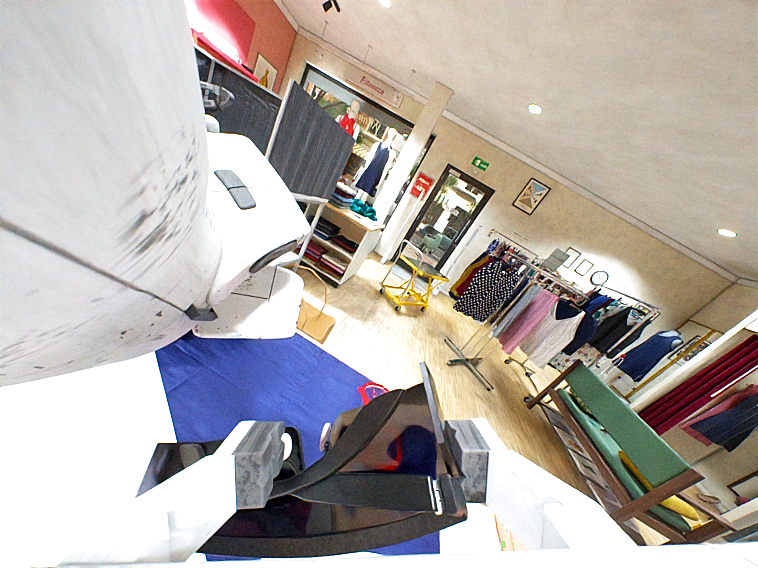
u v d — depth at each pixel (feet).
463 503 0.211
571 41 6.029
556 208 13.842
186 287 0.232
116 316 0.170
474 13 6.817
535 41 6.578
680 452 10.752
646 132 7.347
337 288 9.134
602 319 8.017
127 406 0.845
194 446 0.365
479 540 1.068
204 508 0.201
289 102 3.996
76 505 0.625
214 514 0.208
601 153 9.495
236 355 1.236
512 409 8.065
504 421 7.227
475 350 10.837
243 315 0.490
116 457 0.732
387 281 12.818
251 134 7.494
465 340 11.261
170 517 0.179
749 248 9.873
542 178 13.587
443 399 6.641
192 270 0.230
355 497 0.217
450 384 7.454
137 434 0.798
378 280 12.233
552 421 7.759
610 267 14.071
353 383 1.478
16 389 0.743
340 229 9.346
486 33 7.225
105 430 0.768
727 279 13.017
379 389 1.546
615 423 5.989
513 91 8.975
